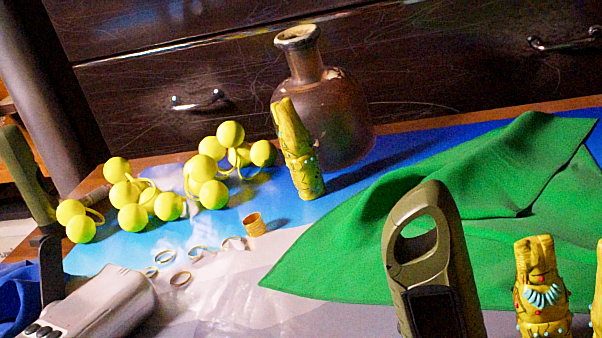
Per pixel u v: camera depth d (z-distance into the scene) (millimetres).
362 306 529
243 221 664
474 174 611
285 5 846
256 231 655
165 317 586
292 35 719
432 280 398
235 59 900
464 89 841
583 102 716
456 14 799
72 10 925
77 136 1135
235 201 735
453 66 830
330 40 854
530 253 376
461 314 405
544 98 822
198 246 669
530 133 667
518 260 381
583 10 762
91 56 954
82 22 930
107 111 993
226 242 666
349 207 658
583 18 766
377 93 873
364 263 574
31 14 1069
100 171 915
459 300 400
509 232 537
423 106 866
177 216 726
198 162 723
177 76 935
